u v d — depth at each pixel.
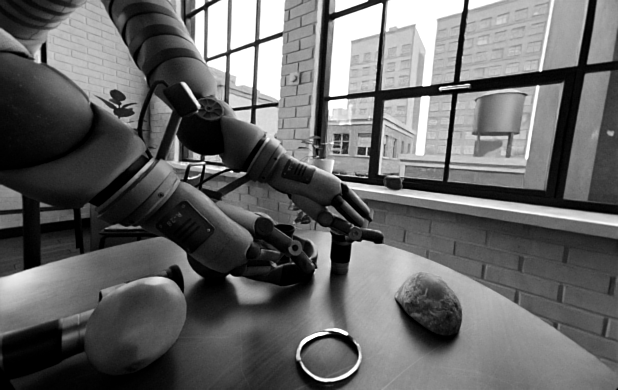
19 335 0.179
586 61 0.879
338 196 0.295
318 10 1.460
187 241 0.203
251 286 0.327
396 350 0.231
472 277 1.029
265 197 1.771
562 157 0.918
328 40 1.521
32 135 0.145
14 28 0.453
